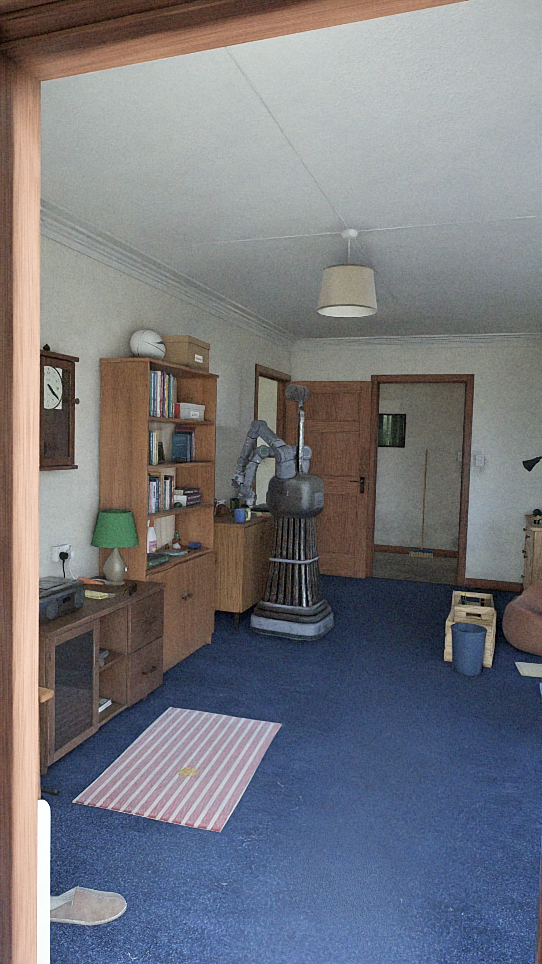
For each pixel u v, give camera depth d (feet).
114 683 10.247
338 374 21.623
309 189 8.635
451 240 10.643
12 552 3.513
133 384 11.237
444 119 6.672
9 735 3.557
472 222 9.751
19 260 3.512
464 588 20.331
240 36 3.143
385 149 7.393
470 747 9.691
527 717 10.814
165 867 6.813
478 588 20.384
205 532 14.114
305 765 9.024
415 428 26.014
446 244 10.864
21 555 3.635
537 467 19.722
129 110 6.660
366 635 15.138
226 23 3.047
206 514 14.084
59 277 10.349
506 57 5.576
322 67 5.799
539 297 14.563
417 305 15.760
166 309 13.728
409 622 16.327
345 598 18.632
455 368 20.370
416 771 8.941
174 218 9.930
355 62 5.709
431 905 6.359
